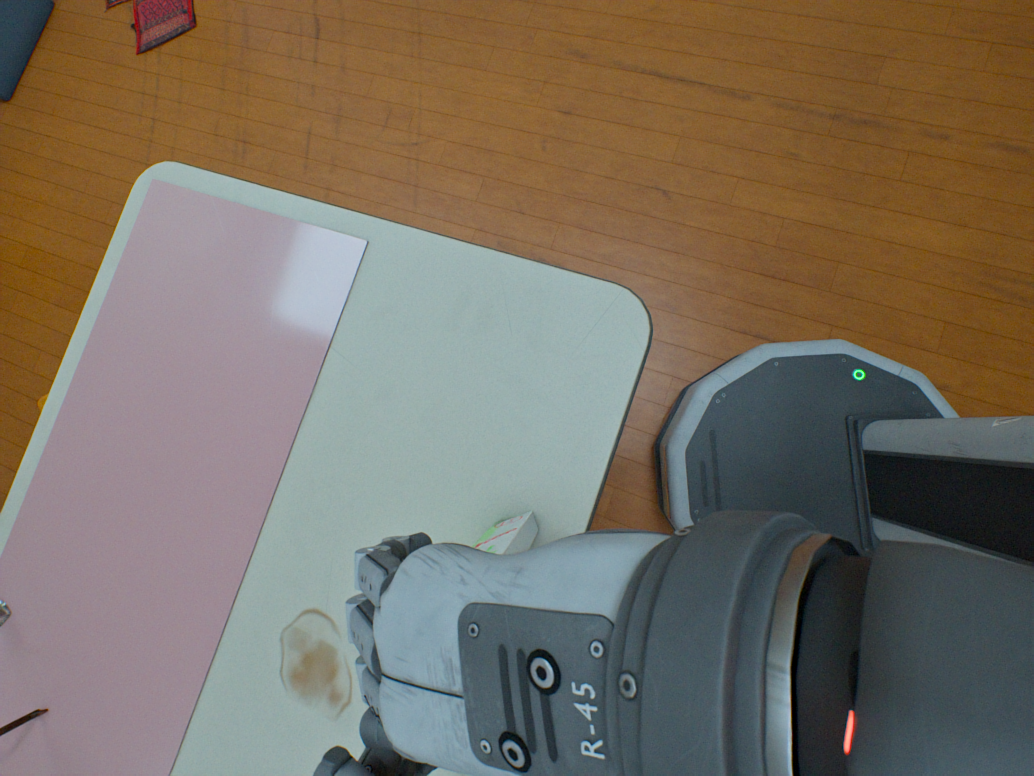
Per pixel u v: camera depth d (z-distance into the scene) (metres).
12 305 1.417
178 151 1.372
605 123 1.143
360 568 0.147
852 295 0.997
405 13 1.286
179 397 0.403
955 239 0.974
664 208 1.092
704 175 1.085
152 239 0.428
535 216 1.148
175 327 0.412
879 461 0.685
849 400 0.754
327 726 0.347
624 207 1.110
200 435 0.394
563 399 0.344
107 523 0.401
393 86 1.265
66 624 0.396
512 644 0.093
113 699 0.380
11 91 1.514
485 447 0.351
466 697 0.098
